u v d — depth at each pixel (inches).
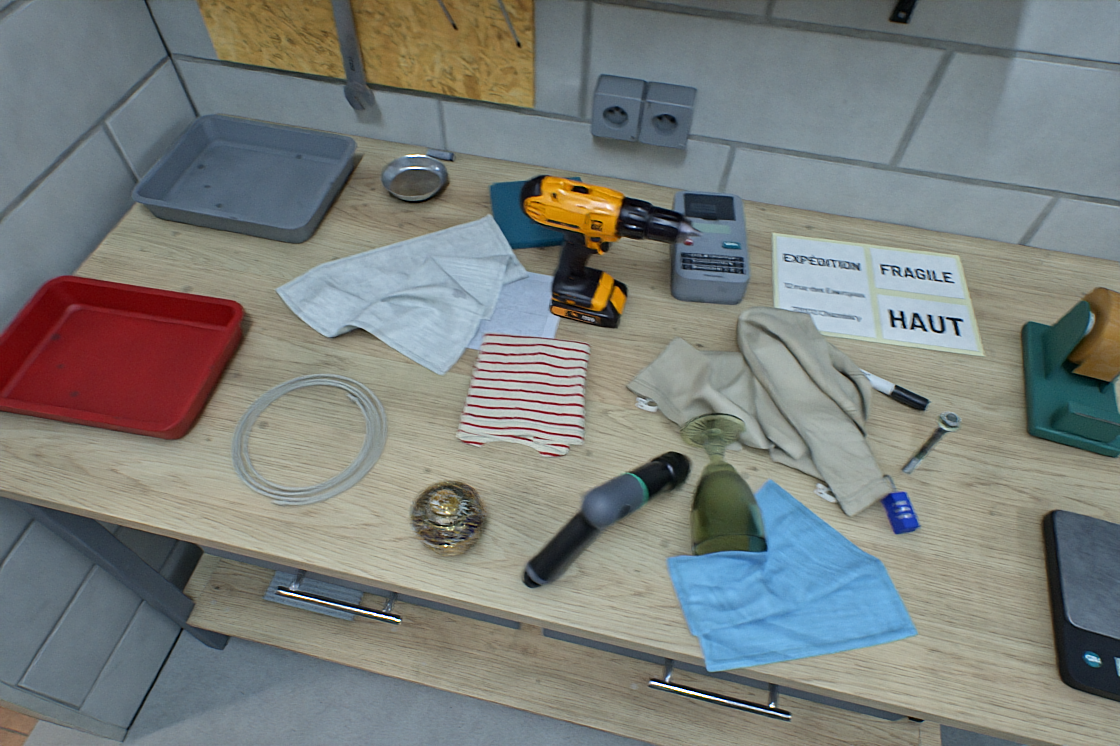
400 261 43.60
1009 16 35.74
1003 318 42.02
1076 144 40.05
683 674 55.26
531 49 42.29
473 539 31.36
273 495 34.06
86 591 51.78
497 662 55.48
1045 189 42.62
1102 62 36.53
